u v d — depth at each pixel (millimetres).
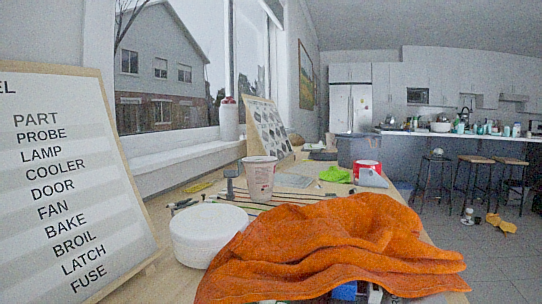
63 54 326
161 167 565
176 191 650
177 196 606
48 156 211
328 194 586
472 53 3640
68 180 228
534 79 3117
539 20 1748
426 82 4041
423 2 2332
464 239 1585
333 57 5039
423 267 236
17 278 139
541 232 1343
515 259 1145
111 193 280
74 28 336
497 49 3275
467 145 2420
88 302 186
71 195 226
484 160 1872
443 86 4019
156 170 586
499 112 3836
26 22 244
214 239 287
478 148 2353
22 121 188
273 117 1140
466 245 1493
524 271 996
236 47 1262
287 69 2042
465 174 2485
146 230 312
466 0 2000
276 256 276
